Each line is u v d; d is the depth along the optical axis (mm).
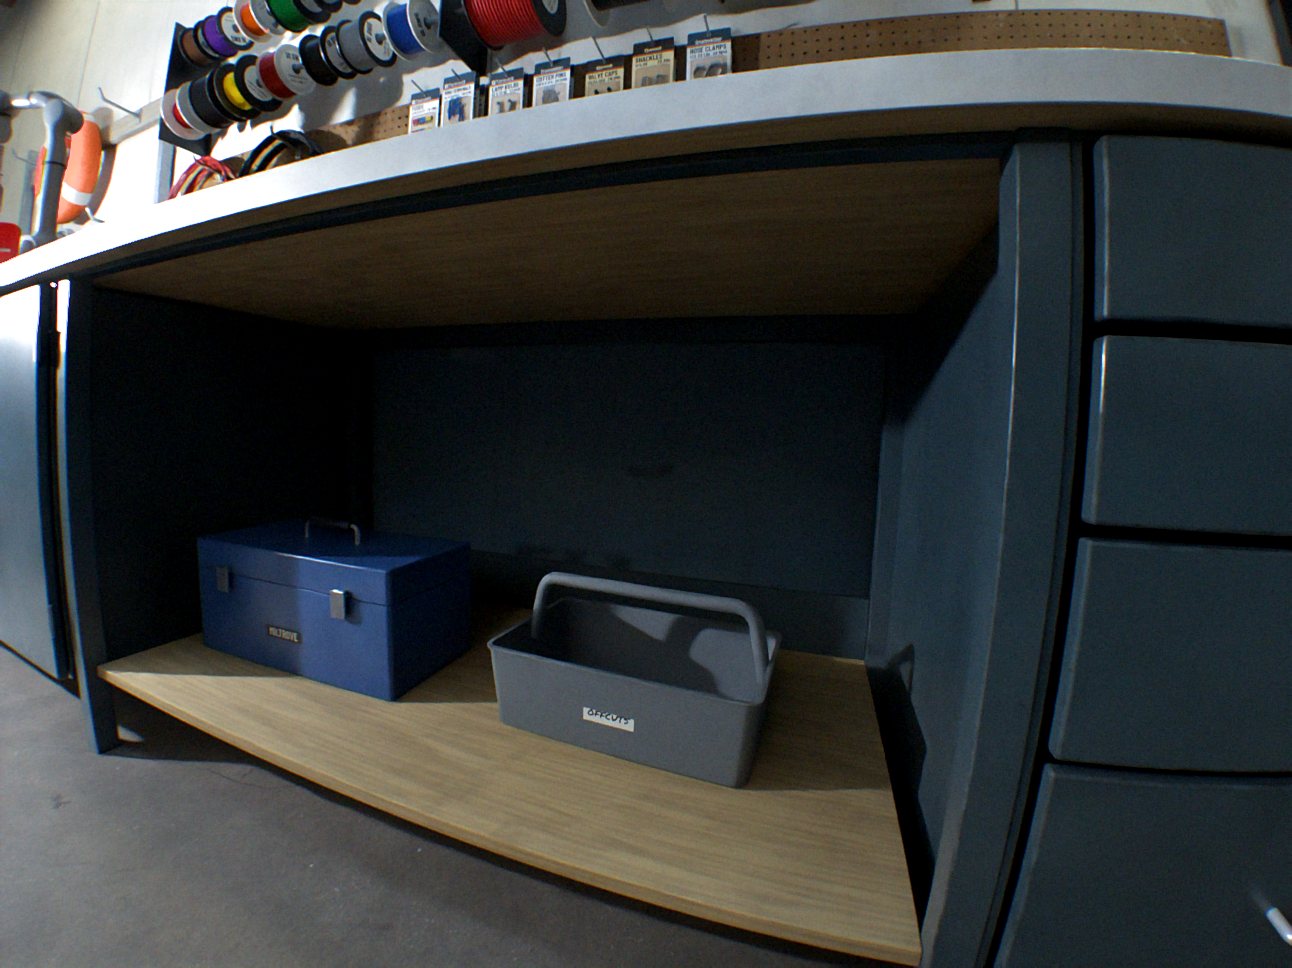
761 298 869
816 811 576
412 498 1352
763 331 1002
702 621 854
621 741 662
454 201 488
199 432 997
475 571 1253
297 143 1386
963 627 516
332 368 1308
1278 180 262
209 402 1013
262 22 1301
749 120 353
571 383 1193
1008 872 353
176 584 960
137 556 889
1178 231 287
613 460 1171
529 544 1249
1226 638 289
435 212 539
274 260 704
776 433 1059
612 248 647
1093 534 779
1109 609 312
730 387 1083
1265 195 267
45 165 967
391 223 570
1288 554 275
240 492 1089
